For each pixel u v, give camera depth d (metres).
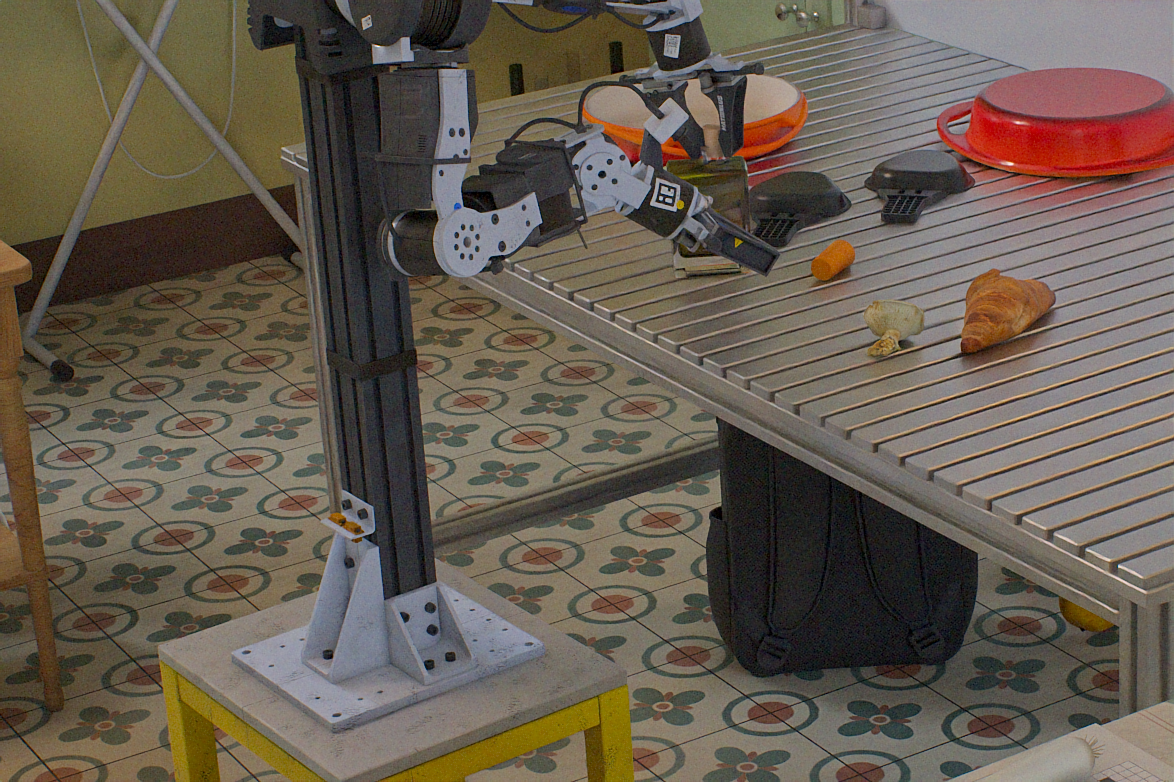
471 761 2.729
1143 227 3.107
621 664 3.862
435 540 3.761
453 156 2.487
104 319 5.204
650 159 2.673
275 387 4.857
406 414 2.773
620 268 3.055
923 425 2.623
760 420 2.778
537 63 5.692
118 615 4.067
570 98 3.666
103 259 5.308
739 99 2.959
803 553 3.712
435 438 4.620
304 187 3.516
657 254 3.098
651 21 2.931
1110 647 3.848
